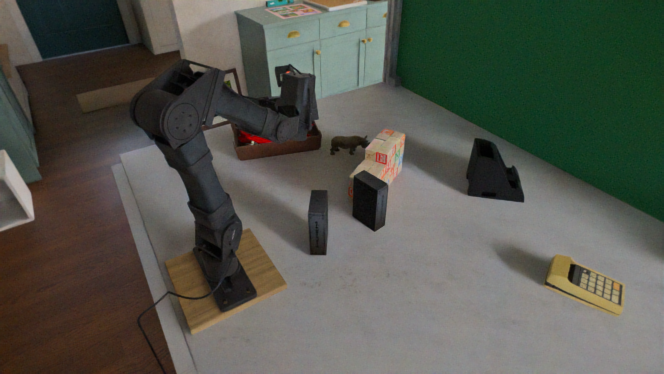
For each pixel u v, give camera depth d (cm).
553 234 92.6
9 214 226.2
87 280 189.7
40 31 418.6
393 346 70.5
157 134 56.6
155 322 171.1
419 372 66.7
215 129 133.9
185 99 55.4
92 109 334.4
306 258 87.3
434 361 68.2
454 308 76.7
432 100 148.9
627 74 91.6
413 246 89.9
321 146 124.6
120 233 215.3
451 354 69.2
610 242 90.4
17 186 218.6
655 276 82.5
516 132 122.2
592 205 100.8
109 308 177.0
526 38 109.5
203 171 63.6
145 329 168.5
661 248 88.8
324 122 137.2
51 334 166.9
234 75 303.9
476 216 97.8
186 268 83.3
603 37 93.3
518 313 75.7
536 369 66.9
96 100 348.5
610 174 102.3
